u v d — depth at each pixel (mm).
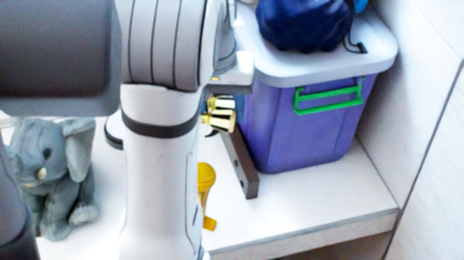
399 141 1232
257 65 1093
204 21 544
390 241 1330
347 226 1251
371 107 1314
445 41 1044
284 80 1086
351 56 1133
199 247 792
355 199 1279
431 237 1182
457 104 1041
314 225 1231
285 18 1071
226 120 1070
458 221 1093
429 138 1131
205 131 1375
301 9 1057
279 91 1128
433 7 1058
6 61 379
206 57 552
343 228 1251
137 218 696
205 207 1176
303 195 1277
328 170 1325
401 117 1211
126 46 545
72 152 1090
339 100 1193
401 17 1153
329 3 1066
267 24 1083
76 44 381
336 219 1243
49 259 1143
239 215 1234
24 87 387
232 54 989
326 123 1232
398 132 1230
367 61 1119
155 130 608
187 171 661
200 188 1112
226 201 1255
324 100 1180
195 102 610
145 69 558
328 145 1287
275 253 1238
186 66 549
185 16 538
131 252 721
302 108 1177
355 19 1207
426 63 1104
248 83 1021
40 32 380
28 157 1026
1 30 378
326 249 1670
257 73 1098
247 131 1285
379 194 1292
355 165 1339
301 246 1250
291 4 1063
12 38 378
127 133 630
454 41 1021
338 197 1280
